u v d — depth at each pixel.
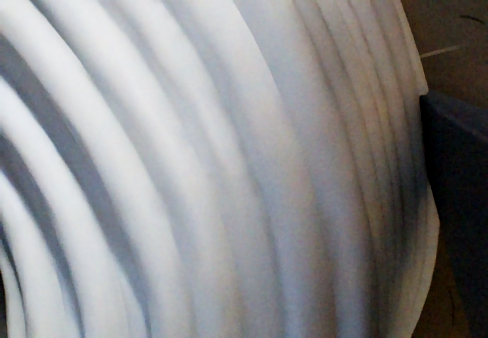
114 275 0.097
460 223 0.105
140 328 0.099
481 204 0.095
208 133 0.088
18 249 0.099
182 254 0.092
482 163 0.093
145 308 0.098
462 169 0.101
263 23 0.086
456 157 0.103
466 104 0.106
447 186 0.109
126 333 0.100
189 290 0.094
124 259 0.096
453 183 0.106
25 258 0.099
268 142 0.088
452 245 0.111
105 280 0.097
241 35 0.086
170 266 0.092
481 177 0.094
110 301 0.097
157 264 0.092
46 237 0.100
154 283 0.092
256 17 0.086
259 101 0.087
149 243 0.091
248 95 0.086
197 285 0.093
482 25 0.130
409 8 0.132
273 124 0.087
